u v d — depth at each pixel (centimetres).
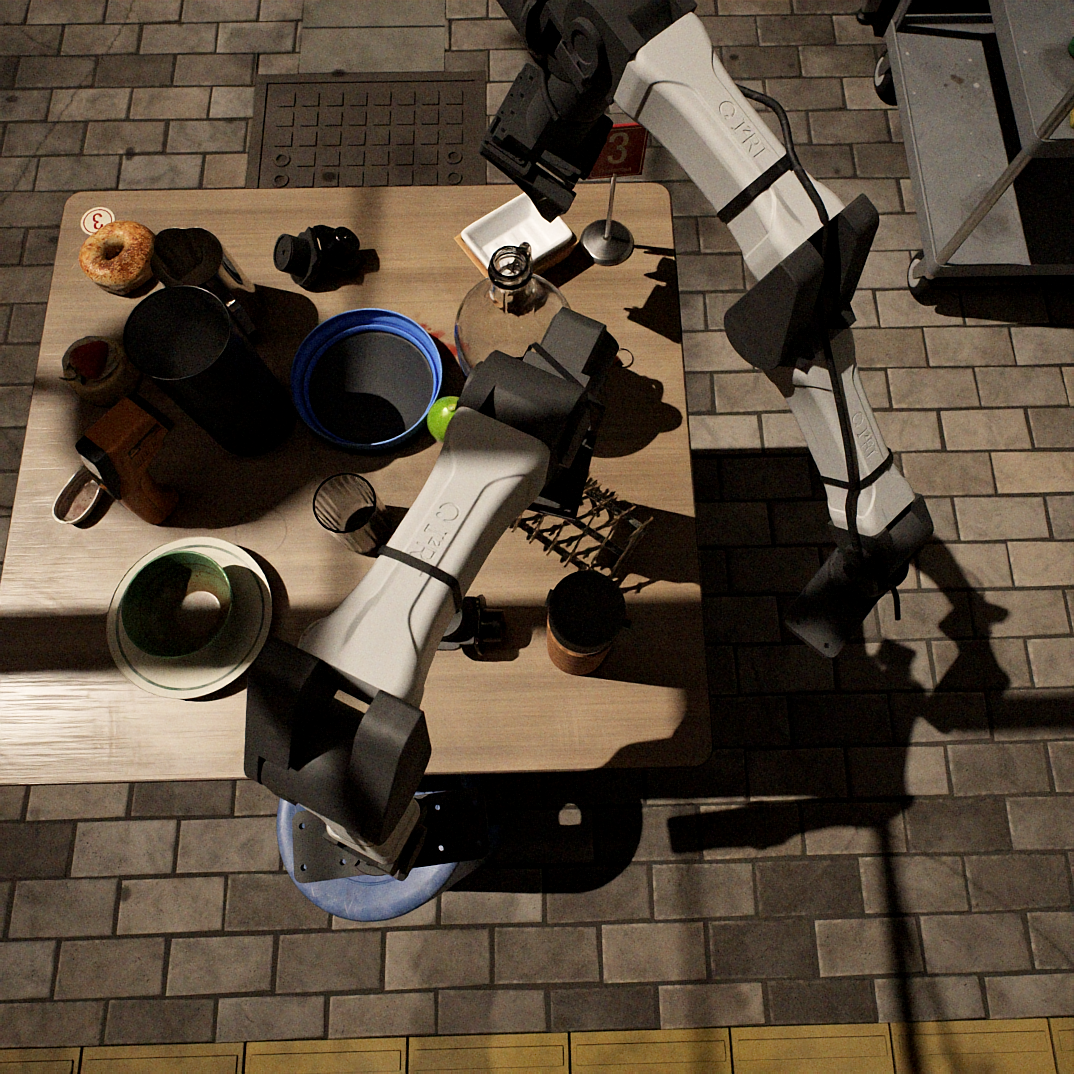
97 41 200.9
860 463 68.6
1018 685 158.2
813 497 169.1
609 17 53.1
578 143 70.3
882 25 204.3
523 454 46.0
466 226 98.8
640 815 151.0
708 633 160.6
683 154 57.5
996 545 166.2
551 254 93.5
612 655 84.3
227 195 99.8
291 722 39.4
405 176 190.3
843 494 72.0
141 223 98.6
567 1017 141.6
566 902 146.7
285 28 202.5
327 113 195.2
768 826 150.6
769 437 172.5
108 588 85.9
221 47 200.6
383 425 91.0
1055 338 179.6
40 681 83.1
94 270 92.8
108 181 189.3
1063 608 162.7
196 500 88.7
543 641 84.7
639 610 85.7
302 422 91.4
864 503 70.5
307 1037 140.6
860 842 150.0
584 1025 141.3
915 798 152.4
